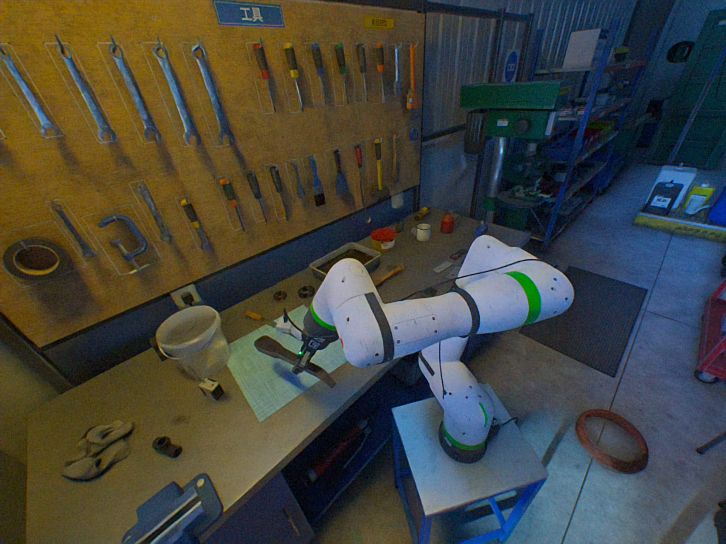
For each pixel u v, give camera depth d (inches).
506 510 52.61
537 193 74.94
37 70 27.86
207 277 48.00
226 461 31.01
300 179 51.92
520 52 94.48
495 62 83.90
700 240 122.43
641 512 51.15
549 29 112.79
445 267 58.18
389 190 65.87
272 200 49.62
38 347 36.30
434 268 58.15
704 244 119.73
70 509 28.33
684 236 125.89
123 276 38.66
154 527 22.71
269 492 34.10
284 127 46.52
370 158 61.80
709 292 96.03
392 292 53.05
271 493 34.46
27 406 42.10
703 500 51.95
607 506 52.14
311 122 49.45
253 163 45.17
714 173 186.49
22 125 28.41
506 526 45.40
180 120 36.90
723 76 172.26
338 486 50.94
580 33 90.05
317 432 33.78
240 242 48.33
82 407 37.57
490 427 36.46
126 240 37.48
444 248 64.83
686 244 120.62
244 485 29.05
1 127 27.60
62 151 30.85
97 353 45.82
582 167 140.35
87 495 29.23
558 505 52.71
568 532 49.62
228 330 47.63
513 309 22.95
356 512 53.81
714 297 82.76
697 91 183.00
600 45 92.00
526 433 63.30
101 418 36.11
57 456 32.62
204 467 30.67
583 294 98.83
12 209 29.89
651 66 289.80
